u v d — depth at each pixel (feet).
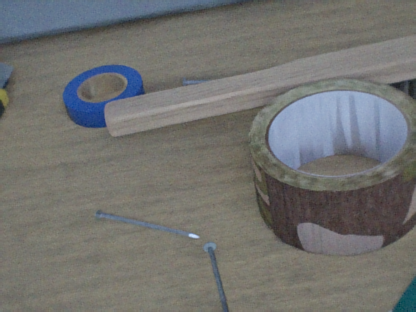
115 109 1.734
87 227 1.669
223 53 2.096
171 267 1.546
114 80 2.017
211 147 1.806
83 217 1.695
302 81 1.708
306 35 2.099
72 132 1.933
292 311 1.420
